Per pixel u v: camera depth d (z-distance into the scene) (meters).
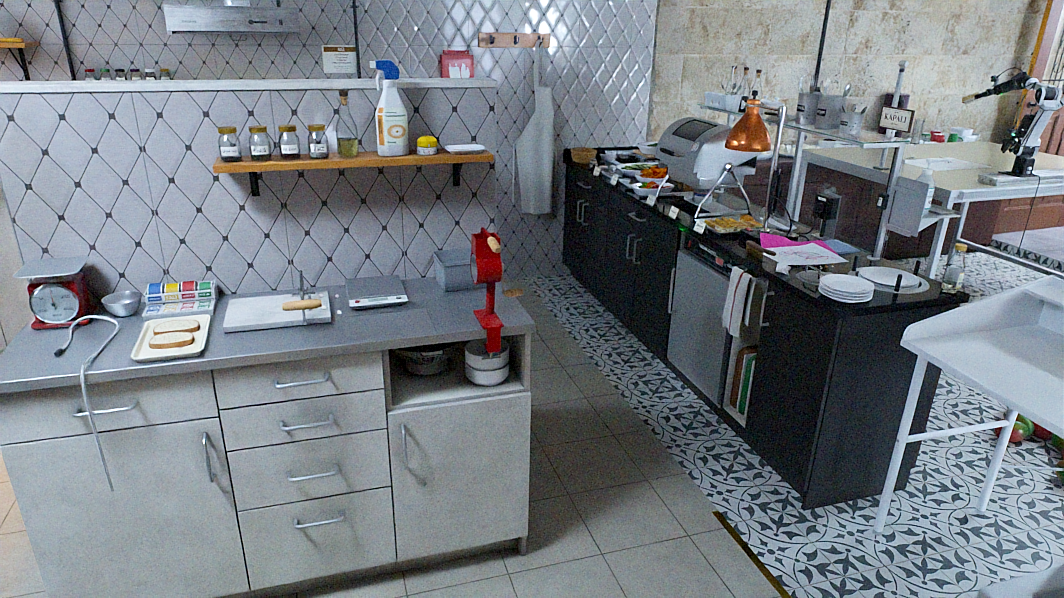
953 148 4.603
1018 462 2.905
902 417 2.309
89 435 1.748
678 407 3.267
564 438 3.012
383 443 2.006
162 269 2.058
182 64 3.748
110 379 1.689
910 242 5.226
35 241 1.932
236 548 1.993
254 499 1.951
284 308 1.826
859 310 2.286
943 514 2.590
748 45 4.686
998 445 2.488
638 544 2.416
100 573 1.898
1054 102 3.425
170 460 1.836
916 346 2.183
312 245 2.161
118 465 1.799
